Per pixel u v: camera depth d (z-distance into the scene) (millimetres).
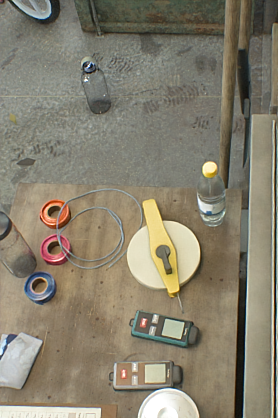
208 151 2558
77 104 2795
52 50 2996
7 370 1283
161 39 2929
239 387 2051
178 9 2816
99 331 1320
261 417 997
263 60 2770
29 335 1338
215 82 2744
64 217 1456
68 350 1308
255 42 2832
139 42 2940
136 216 1453
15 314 1368
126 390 1234
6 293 1398
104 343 1304
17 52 3024
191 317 1306
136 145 2628
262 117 1305
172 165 2548
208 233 1403
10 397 1274
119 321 1325
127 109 2737
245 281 2240
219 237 1394
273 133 1261
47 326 1343
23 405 1258
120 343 1299
